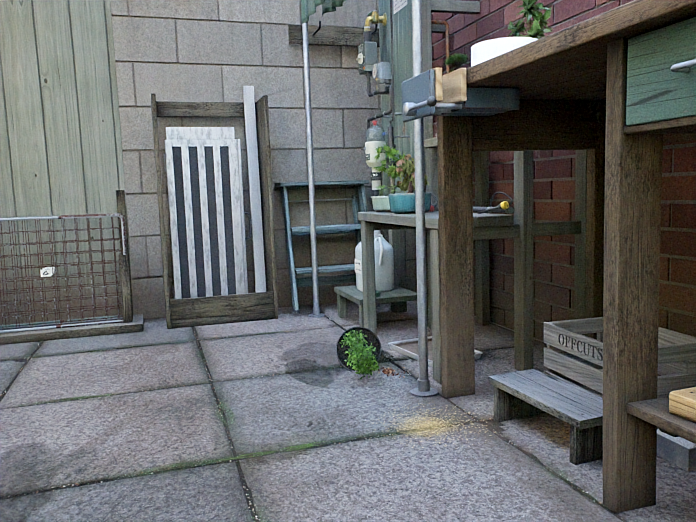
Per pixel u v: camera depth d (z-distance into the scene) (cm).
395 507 118.7
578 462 134.2
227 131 292.1
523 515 114.6
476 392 182.4
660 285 181.9
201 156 289.8
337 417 166.1
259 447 148.4
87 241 278.2
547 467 134.1
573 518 113.2
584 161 198.6
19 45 279.4
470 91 149.6
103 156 293.5
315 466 137.3
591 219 188.0
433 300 190.9
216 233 295.0
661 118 98.7
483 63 140.2
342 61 322.5
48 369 223.3
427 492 124.1
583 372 162.8
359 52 283.2
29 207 286.5
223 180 293.6
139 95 295.6
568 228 200.6
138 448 150.5
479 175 261.4
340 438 152.1
